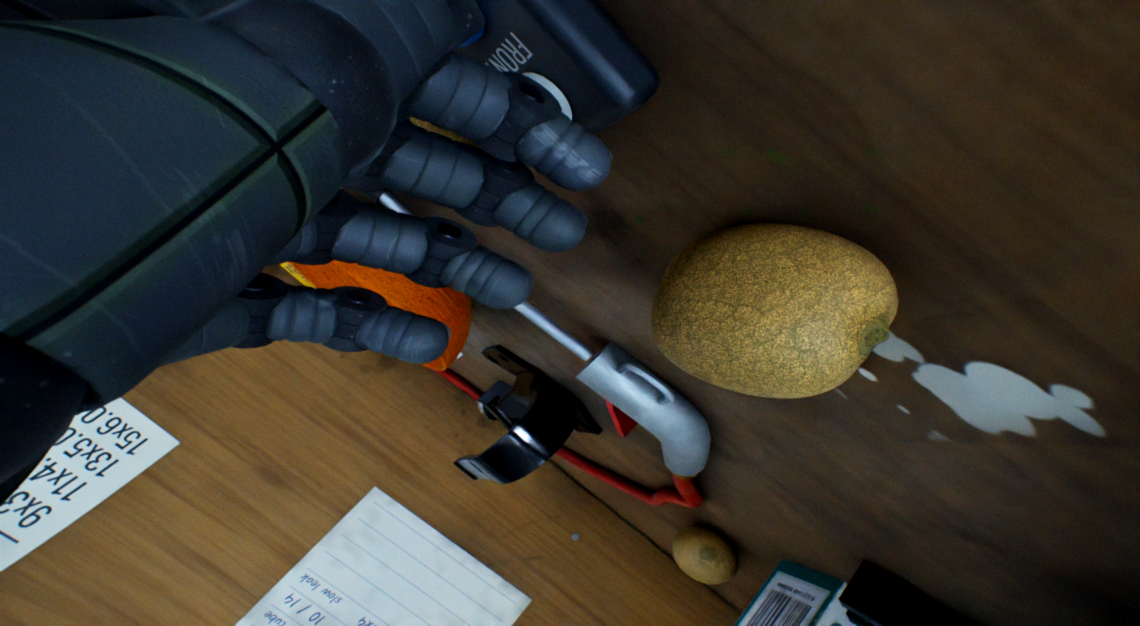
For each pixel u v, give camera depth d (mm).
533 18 144
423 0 89
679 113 162
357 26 77
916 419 207
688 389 308
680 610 765
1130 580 209
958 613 324
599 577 751
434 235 153
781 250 145
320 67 69
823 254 143
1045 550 224
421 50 87
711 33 137
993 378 167
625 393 307
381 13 81
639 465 499
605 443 512
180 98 57
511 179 150
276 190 63
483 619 709
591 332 328
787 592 422
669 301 153
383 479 717
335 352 736
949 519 249
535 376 450
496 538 732
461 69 126
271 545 676
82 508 646
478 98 128
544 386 486
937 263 150
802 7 120
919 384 191
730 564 489
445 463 737
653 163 184
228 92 61
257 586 665
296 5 70
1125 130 106
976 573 272
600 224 231
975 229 136
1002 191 125
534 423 399
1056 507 200
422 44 88
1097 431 163
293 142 65
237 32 67
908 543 292
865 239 157
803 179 154
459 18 99
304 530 687
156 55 59
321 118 68
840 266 141
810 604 403
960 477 219
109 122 53
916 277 157
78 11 74
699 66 146
